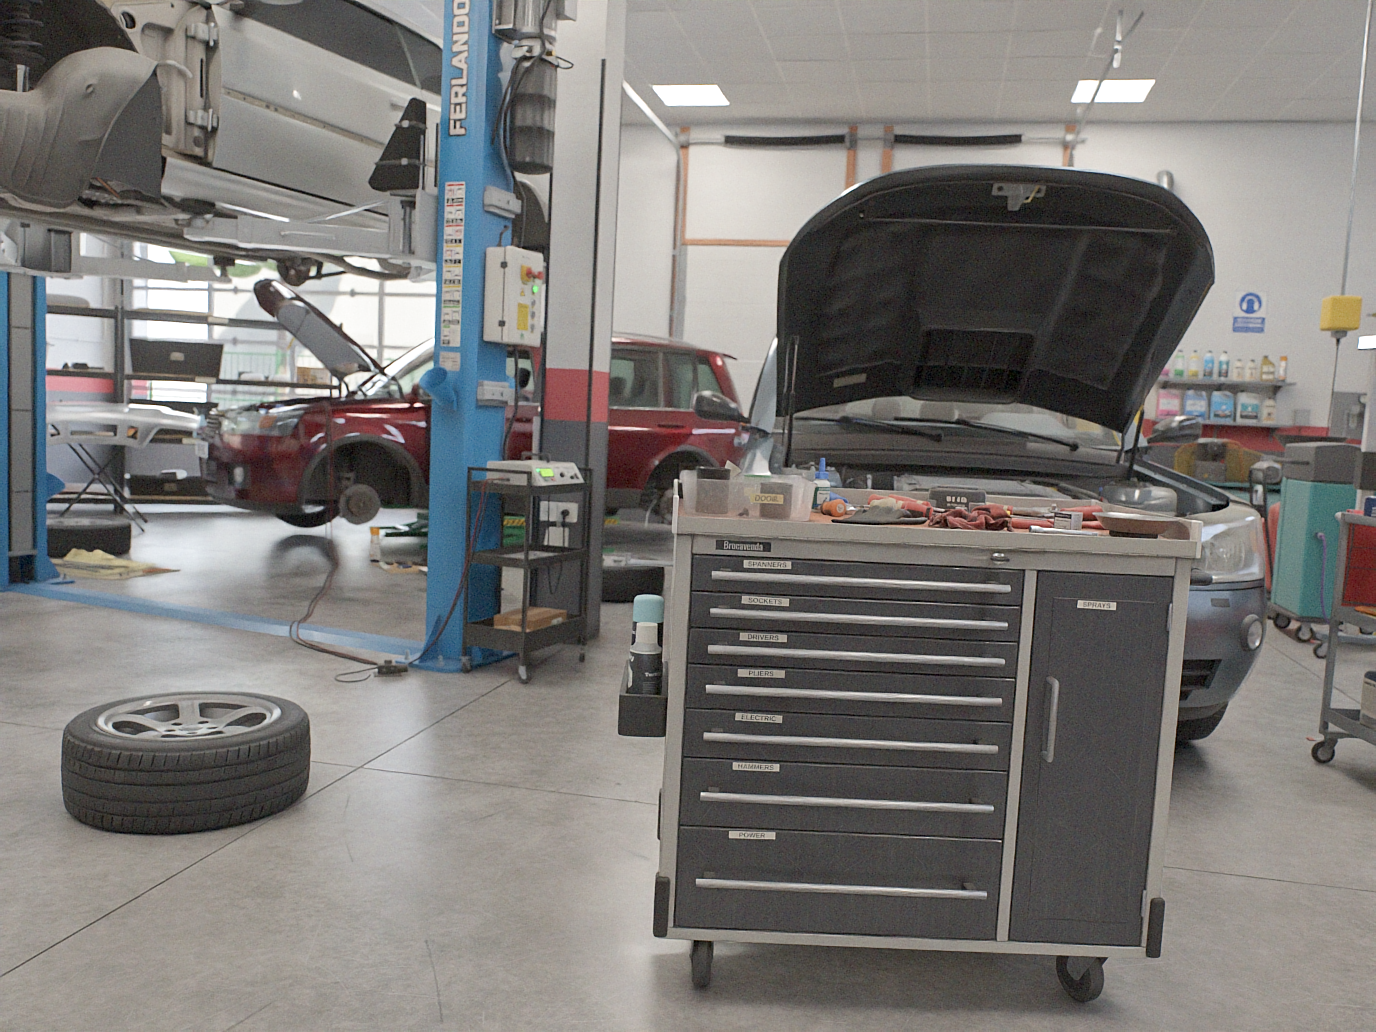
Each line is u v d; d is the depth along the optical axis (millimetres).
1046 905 2119
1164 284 4037
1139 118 10296
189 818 2844
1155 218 3799
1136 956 2131
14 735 3588
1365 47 6735
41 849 2716
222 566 7338
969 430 4703
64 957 2207
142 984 2122
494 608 5031
